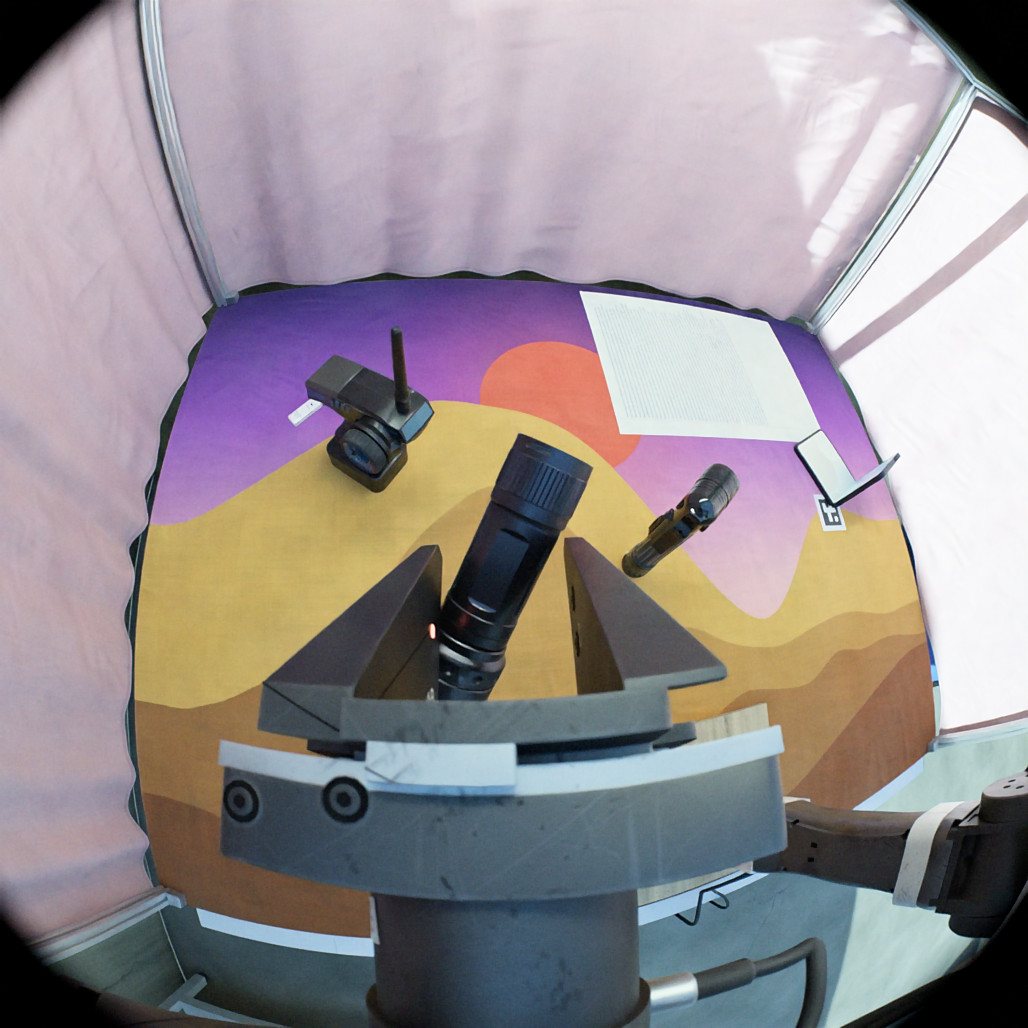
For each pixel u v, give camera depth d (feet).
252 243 1.857
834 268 2.176
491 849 0.178
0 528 0.656
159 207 1.284
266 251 1.933
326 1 0.722
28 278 0.621
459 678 0.489
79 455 1.046
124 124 0.729
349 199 1.715
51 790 0.607
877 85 0.812
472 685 0.496
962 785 3.488
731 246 2.119
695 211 1.921
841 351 2.422
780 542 1.845
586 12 0.926
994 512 1.325
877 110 0.975
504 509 0.486
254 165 1.427
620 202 1.863
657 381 2.123
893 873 0.389
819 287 2.363
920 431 1.862
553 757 0.242
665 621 0.294
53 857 0.453
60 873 0.440
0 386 0.599
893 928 2.427
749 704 1.525
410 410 1.267
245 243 1.839
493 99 1.351
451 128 1.448
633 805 0.187
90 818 0.762
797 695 1.554
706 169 1.669
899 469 2.070
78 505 1.098
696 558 1.757
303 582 1.525
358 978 2.355
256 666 1.374
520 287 2.289
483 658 0.499
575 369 2.078
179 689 1.278
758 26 0.809
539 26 0.984
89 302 1.007
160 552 1.471
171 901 0.838
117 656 1.181
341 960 2.436
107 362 1.206
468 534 1.681
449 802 0.194
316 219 1.758
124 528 1.383
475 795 0.197
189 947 2.029
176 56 0.685
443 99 1.297
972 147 0.694
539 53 1.114
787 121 1.254
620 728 0.199
